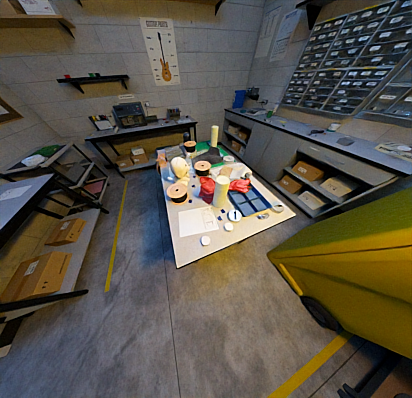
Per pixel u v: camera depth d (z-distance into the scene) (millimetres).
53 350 740
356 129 1046
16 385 642
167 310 868
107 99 1586
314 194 1325
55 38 1103
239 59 1765
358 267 474
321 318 738
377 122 926
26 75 1200
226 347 732
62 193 1475
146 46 1353
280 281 963
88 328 812
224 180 427
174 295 930
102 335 786
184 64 1594
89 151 2004
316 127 1287
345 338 727
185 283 983
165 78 1635
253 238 1234
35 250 1053
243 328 787
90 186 1789
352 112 966
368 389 550
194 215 537
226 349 726
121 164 1997
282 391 610
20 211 684
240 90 2026
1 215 655
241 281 976
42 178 916
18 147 1156
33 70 1193
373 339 517
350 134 1091
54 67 1230
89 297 937
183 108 2022
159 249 1194
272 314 828
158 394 621
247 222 501
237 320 816
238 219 486
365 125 990
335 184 1083
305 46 1114
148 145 2310
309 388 610
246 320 814
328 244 551
